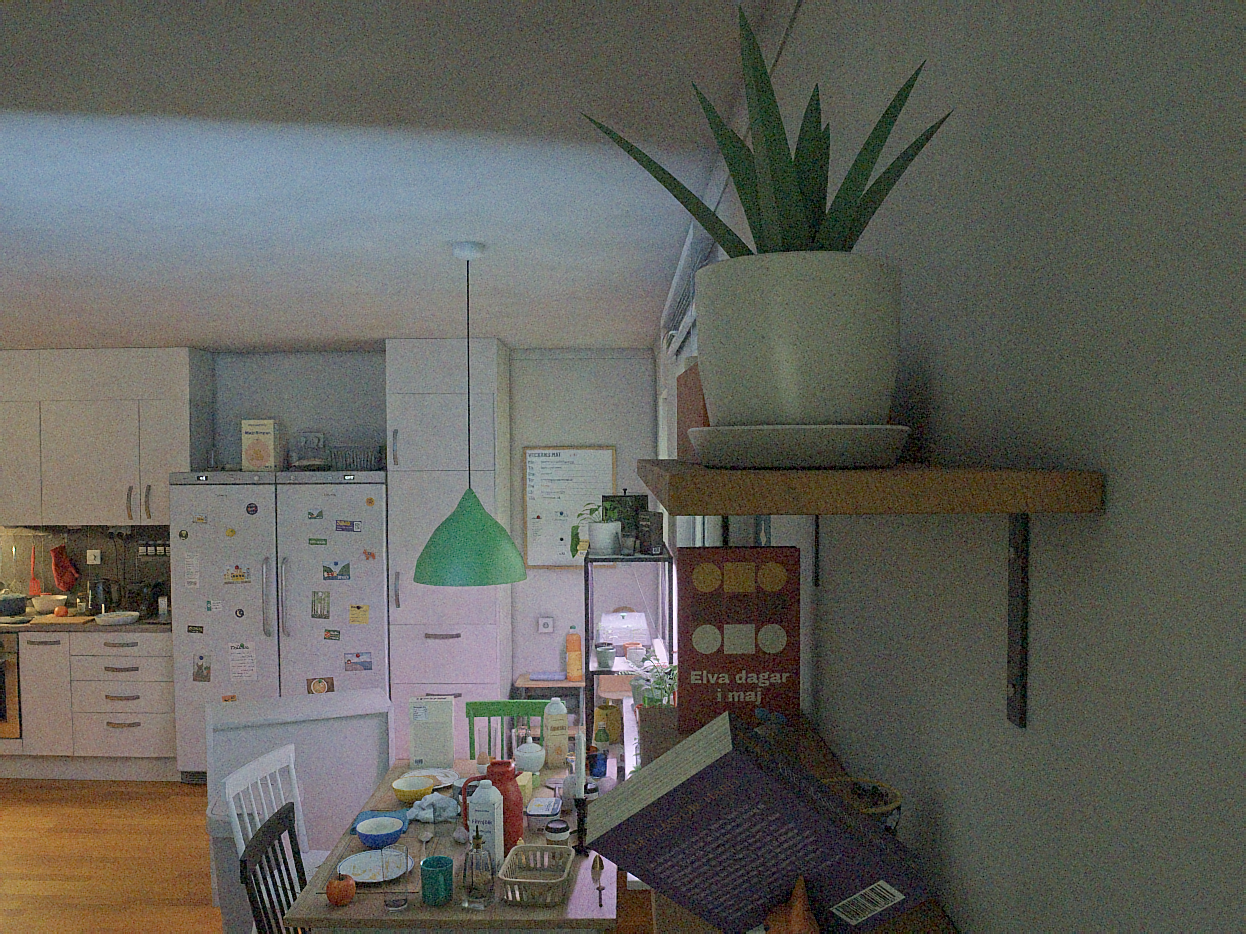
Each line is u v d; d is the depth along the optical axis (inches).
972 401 24.74
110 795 200.68
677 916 26.57
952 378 26.23
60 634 206.80
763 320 20.16
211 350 224.13
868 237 34.90
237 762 152.90
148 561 230.00
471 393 205.94
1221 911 14.13
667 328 145.97
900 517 31.25
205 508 204.39
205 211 95.17
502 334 199.95
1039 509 17.77
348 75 61.19
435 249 115.21
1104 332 17.84
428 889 91.35
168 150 75.56
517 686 220.36
